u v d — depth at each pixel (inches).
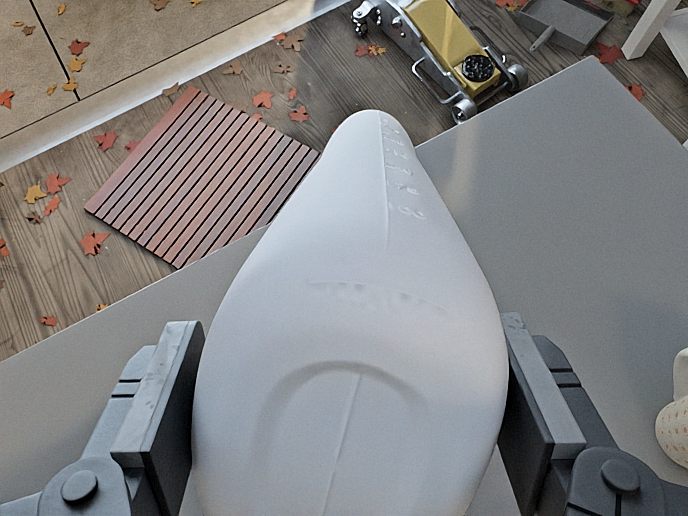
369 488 4.03
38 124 67.31
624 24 66.70
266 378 3.50
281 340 3.35
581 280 22.52
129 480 3.30
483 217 23.93
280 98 66.35
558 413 3.43
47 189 63.63
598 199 23.85
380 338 3.27
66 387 22.40
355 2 71.40
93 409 21.97
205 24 71.87
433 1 62.62
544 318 22.02
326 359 3.38
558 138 25.18
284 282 3.33
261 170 61.86
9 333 57.20
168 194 61.55
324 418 3.74
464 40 62.14
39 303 58.26
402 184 4.55
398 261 3.34
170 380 3.83
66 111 67.77
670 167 24.19
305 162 61.84
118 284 58.43
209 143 63.81
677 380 18.96
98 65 70.50
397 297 3.24
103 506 2.94
